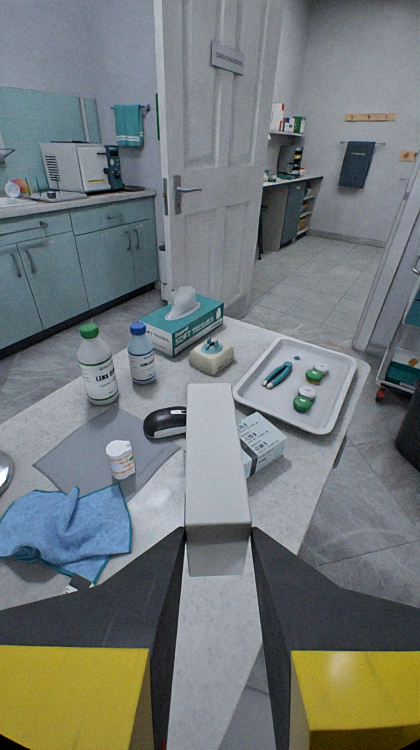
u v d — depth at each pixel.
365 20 3.599
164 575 0.078
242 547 0.117
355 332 2.236
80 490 0.471
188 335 0.790
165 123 1.283
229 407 0.154
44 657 0.052
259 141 1.876
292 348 0.811
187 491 0.116
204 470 0.124
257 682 0.836
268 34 1.592
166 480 0.492
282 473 0.508
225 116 1.557
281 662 0.060
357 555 1.108
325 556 1.102
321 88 4.125
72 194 2.148
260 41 1.579
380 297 1.976
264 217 4.111
